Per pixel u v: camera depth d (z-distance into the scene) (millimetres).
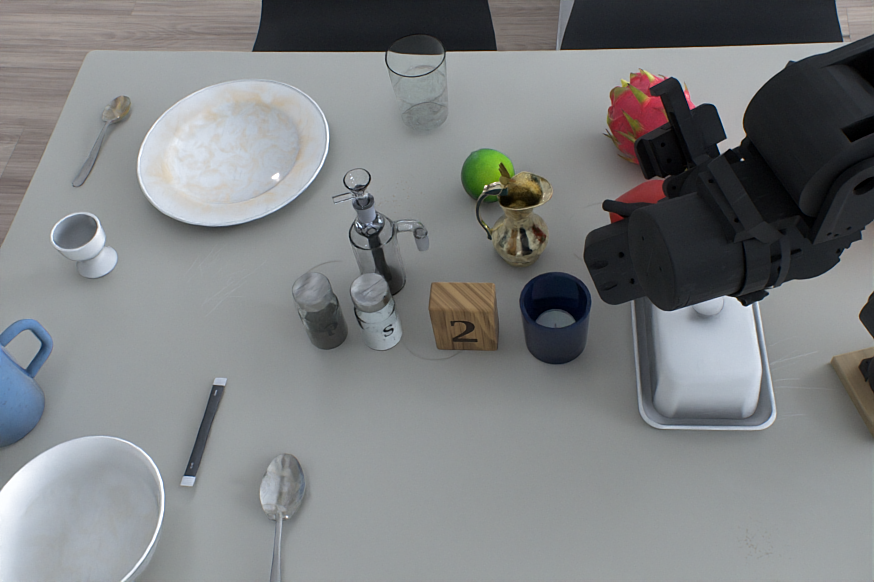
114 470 861
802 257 552
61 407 940
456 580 799
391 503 843
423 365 917
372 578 809
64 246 1007
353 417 895
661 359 822
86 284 1021
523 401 883
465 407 887
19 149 2221
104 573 831
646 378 873
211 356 952
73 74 2343
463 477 849
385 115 1109
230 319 974
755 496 810
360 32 1660
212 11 2418
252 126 1116
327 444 883
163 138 1105
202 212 1035
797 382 863
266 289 990
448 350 923
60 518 857
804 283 918
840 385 857
